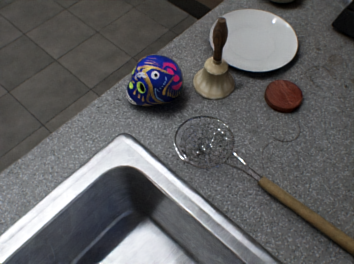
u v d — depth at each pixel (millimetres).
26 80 1846
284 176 584
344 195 566
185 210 552
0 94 1797
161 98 618
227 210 552
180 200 558
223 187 573
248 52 728
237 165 594
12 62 1915
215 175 584
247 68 689
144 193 645
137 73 599
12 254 515
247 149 611
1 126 1692
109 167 590
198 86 674
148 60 598
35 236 532
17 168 591
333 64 718
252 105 662
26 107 1752
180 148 591
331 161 599
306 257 514
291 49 718
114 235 699
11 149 1627
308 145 616
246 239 524
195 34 764
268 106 661
